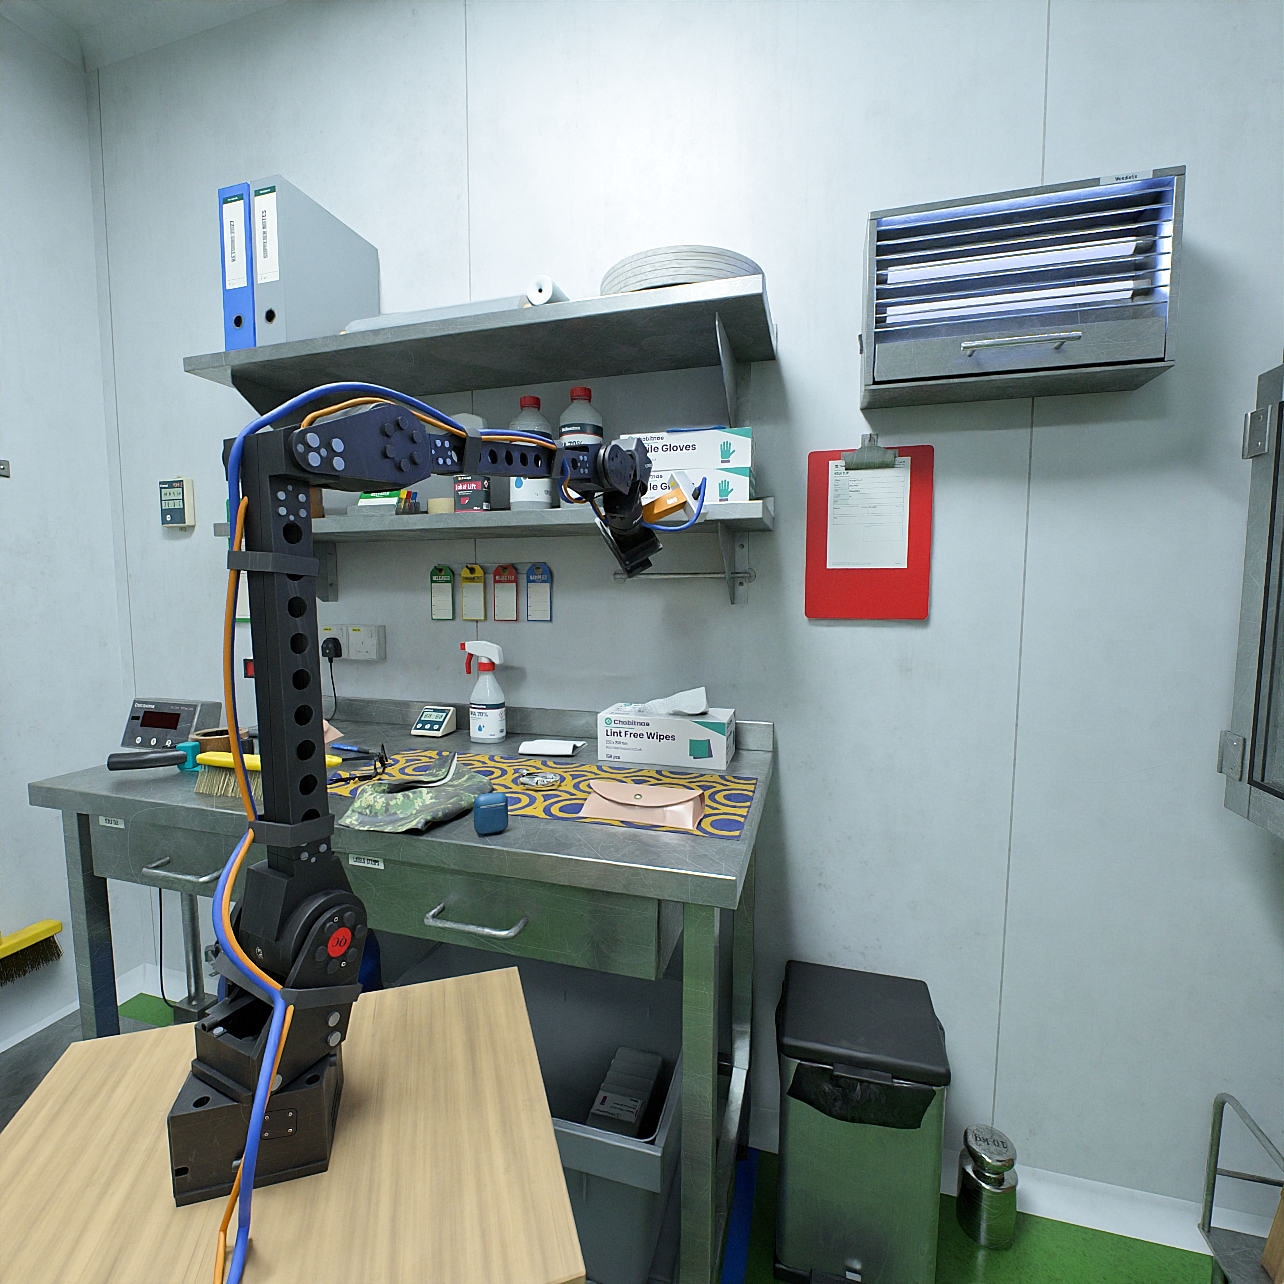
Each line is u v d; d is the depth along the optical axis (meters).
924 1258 1.011
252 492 0.447
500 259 1.404
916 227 1.090
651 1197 0.905
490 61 1.372
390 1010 0.620
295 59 1.512
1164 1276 1.084
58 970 1.705
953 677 1.211
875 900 1.287
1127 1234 1.157
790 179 1.219
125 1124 0.484
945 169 1.142
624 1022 1.269
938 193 1.149
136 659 1.831
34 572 1.634
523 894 0.837
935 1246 1.012
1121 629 1.124
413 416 0.522
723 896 0.730
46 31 1.606
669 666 1.371
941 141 1.140
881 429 1.210
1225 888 1.111
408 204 1.458
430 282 1.458
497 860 0.813
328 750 1.293
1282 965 1.095
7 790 1.588
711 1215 0.808
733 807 0.955
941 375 1.054
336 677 1.628
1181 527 1.086
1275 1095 1.114
